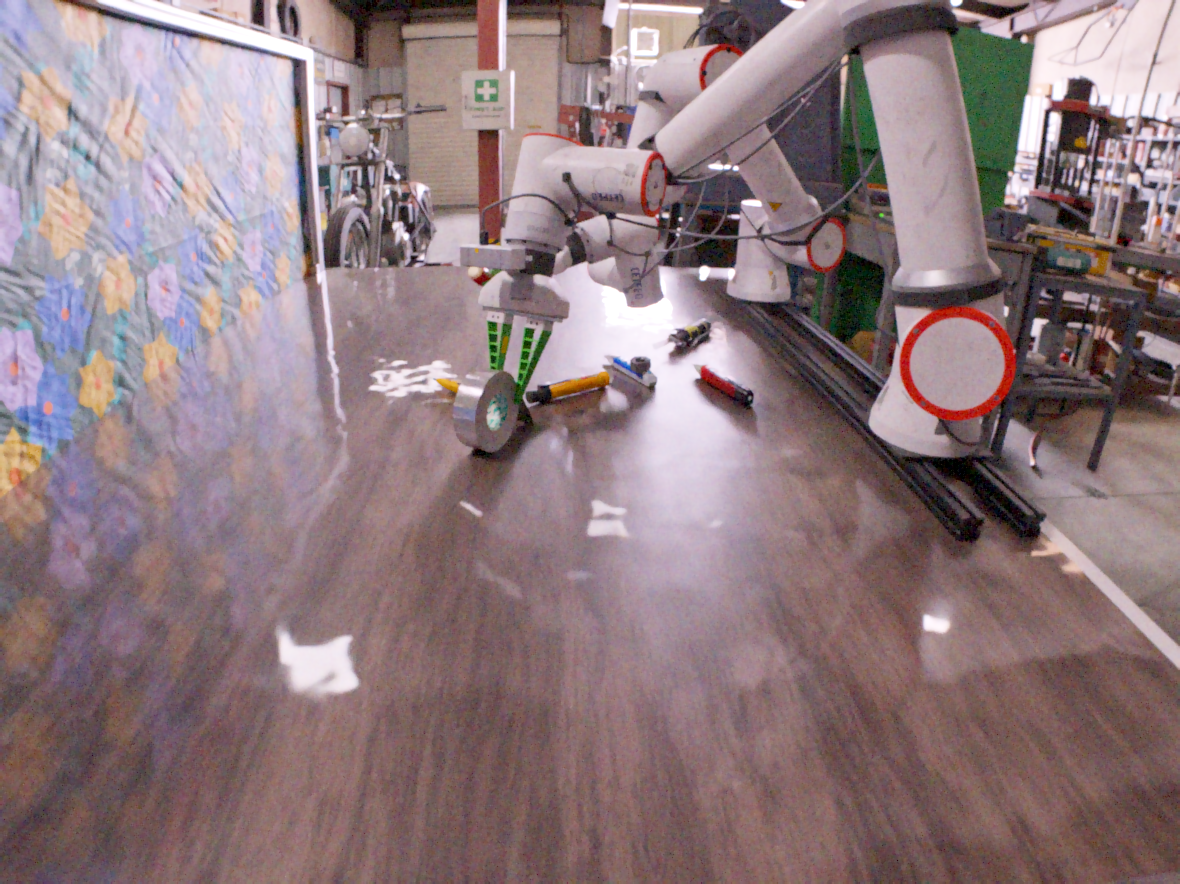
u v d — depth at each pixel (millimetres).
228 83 1245
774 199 1239
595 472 788
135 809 345
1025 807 362
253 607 543
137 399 982
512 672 493
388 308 1492
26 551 584
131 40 870
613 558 632
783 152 2314
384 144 3079
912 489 755
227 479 748
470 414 774
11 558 570
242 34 1226
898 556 637
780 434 899
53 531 623
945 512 690
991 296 574
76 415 849
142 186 981
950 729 432
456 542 649
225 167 1294
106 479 736
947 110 529
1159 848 322
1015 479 2365
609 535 668
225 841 338
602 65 9680
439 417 926
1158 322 2889
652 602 573
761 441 877
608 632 537
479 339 1268
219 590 560
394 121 10094
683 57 1069
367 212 3391
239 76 1292
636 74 9894
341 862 338
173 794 361
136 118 927
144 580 563
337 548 632
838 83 2233
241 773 386
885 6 498
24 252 705
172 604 536
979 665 491
